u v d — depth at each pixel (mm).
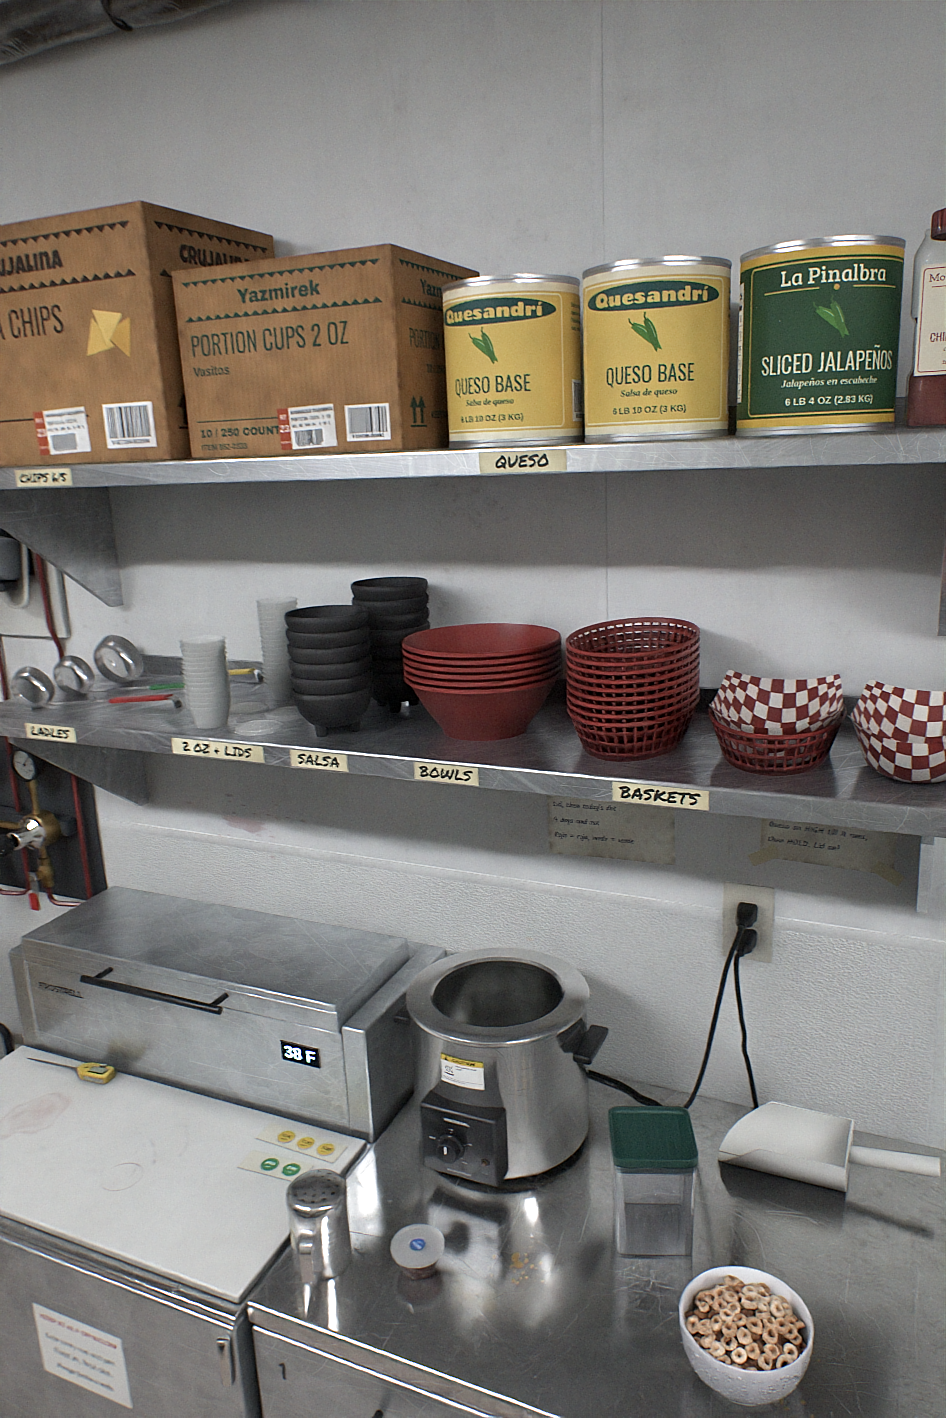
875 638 1268
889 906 1346
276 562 1608
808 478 1254
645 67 1213
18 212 1643
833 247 965
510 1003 1520
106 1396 1320
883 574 1246
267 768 1721
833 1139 1367
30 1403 1403
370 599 1394
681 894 1465
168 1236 1285
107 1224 1309
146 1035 1595
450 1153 1296
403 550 1510
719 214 1220
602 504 1367
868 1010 1392
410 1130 1463
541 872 1552
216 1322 1190
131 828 1886
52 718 1503
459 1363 1090
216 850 1815
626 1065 1575
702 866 1441
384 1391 1120
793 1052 1454
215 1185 1370
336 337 1170
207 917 1695
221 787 1775
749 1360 1011
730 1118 1458
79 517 1657
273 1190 1356
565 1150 1360
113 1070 1614
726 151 1200
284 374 1208
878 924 1358
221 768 1764
